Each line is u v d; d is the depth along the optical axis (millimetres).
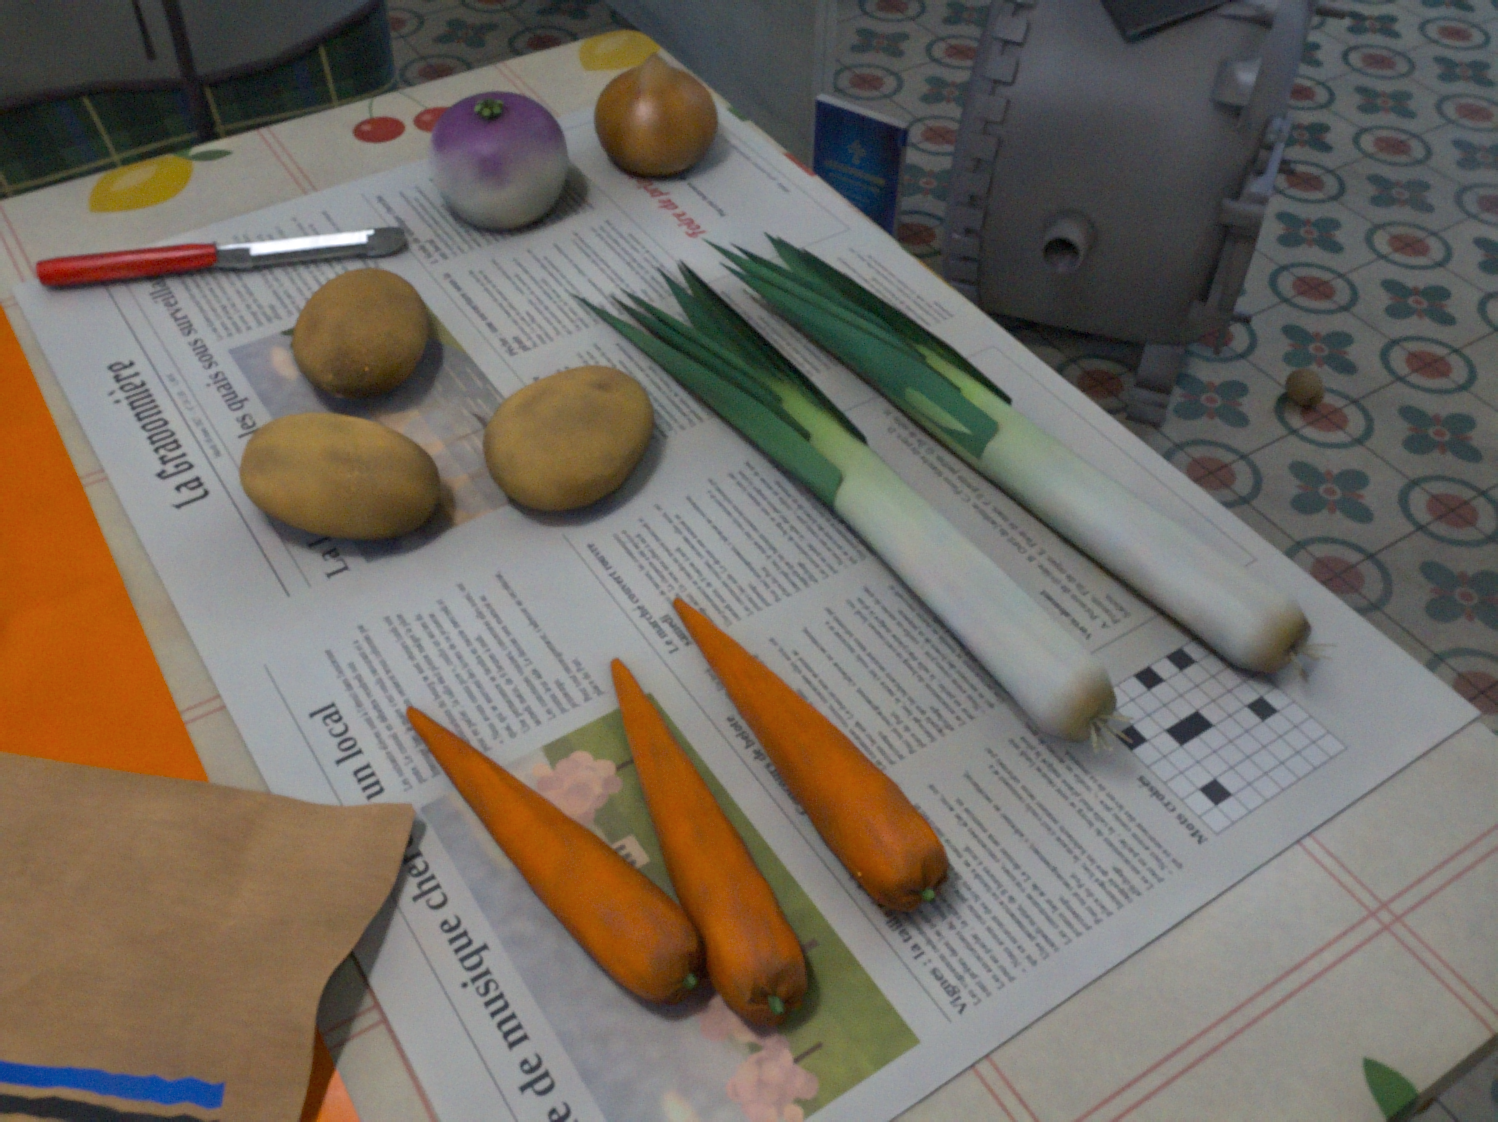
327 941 457
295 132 823
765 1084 443
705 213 771
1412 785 524
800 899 487
